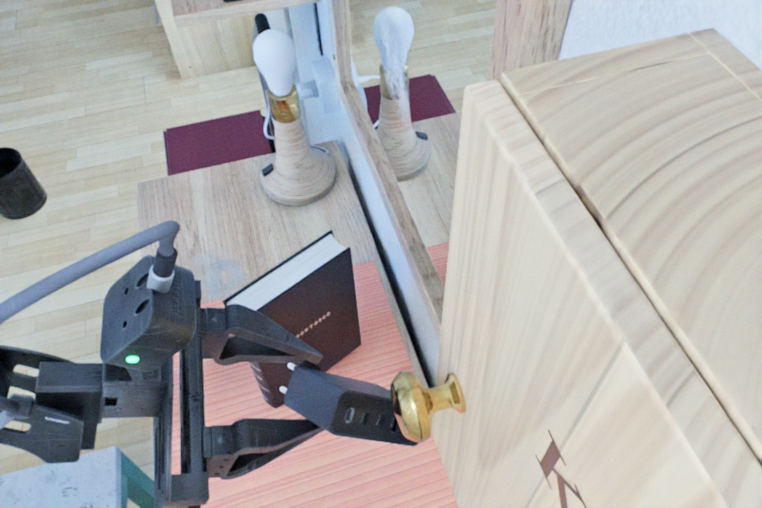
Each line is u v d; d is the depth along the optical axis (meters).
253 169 1.048
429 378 0.854
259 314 0.421
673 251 0.141
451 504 0.698
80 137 2.525
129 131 2.539
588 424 0.154
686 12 0.206
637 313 0.132
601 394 0.143
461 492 0.348
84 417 0.354
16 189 2.161
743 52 0.187
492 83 0.182
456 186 0.214
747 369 0.122
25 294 0.233
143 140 2.502
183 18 0.918
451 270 0.248
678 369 0.123
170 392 0.346
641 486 0.135
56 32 3.017
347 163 1.136
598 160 0.160
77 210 2.272
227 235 0.958
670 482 0.122
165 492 0.324
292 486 0.716
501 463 0.247
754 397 0.118
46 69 2.828
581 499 0.170
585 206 0.155
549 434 0.184
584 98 0.175
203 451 0.351
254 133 1.497
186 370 0.386
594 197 0.152
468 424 0.288
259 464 0.391
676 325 0.129
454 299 0.255
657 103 0.173
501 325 0.203
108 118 2.596
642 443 0.130
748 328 0.128
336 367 0.810
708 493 0.110
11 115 2.628
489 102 0.177
